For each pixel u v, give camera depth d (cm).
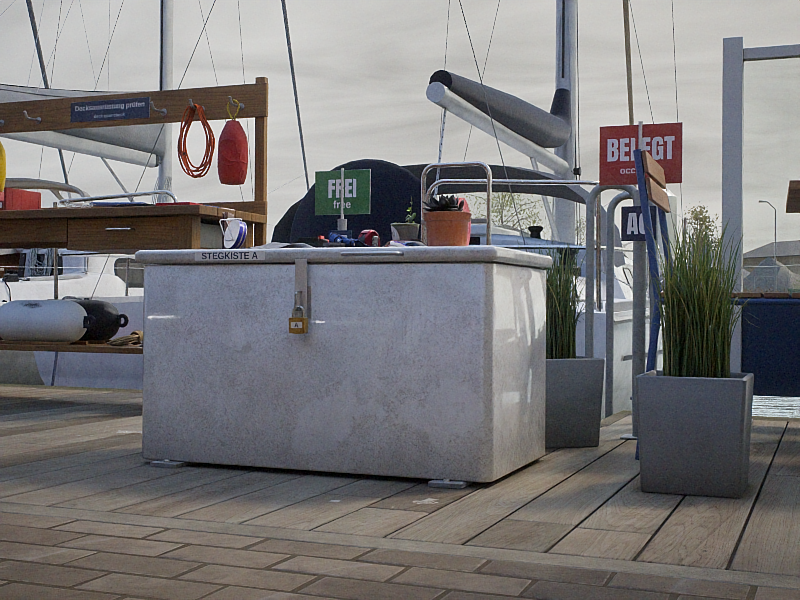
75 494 234.1
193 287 274.0
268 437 265.8
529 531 199.5
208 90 459.8
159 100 468.7
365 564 174.0
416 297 251.9
